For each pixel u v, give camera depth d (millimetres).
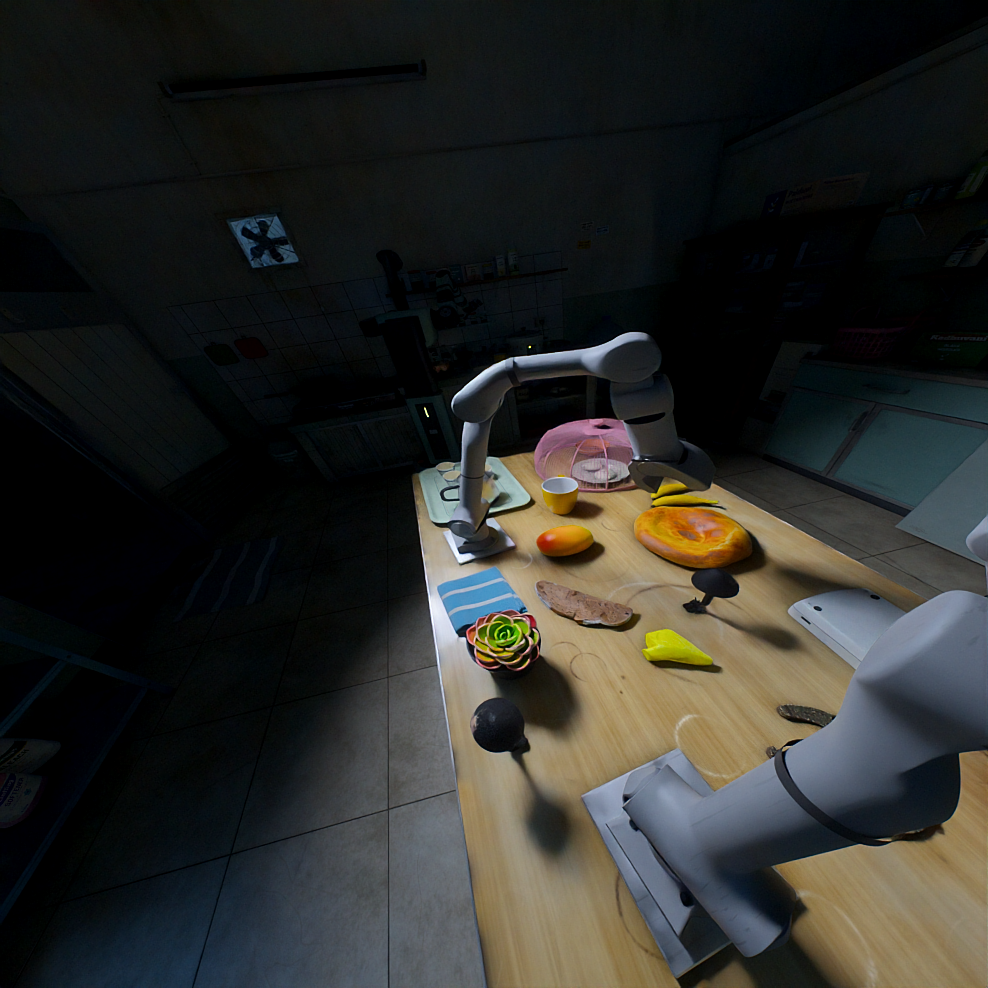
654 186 2220
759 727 435
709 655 522
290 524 2223
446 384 2277
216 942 741
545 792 407
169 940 752
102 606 1759
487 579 712
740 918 243
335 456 2519
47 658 1004
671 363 2570
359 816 894
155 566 2009
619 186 2182
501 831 383
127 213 1823
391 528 2032
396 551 1836
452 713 498
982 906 301
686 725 447
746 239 1765
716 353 2169
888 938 293
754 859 224
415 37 1633
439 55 1684
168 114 1626
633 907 325
